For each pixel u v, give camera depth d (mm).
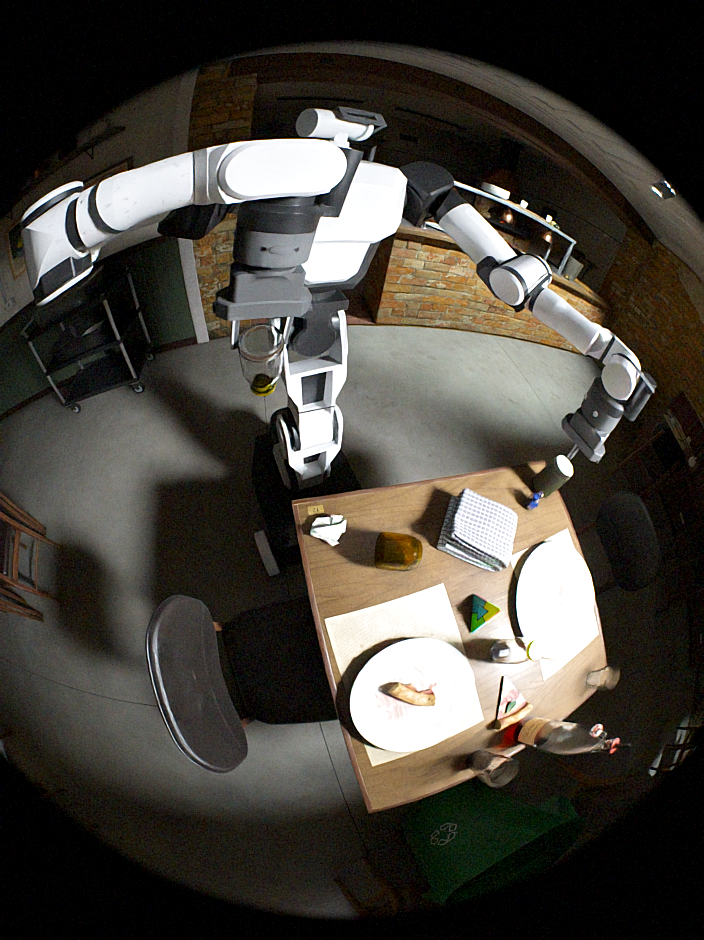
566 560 665
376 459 1667
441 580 627
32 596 925
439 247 1716
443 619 583
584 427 452
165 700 355
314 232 230
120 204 95
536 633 563
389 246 1727
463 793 674
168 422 1645
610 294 2080
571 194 1727
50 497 1266
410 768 398
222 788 702
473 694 477
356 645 543
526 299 385
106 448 1503
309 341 626
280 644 766
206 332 1976
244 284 263
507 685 498
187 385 1807
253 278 259
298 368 712
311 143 112
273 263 237
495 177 2139
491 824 352
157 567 1231
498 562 601
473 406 1985
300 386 711
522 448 1860
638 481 1952
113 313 1335
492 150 2293
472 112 534
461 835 356
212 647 599
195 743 337
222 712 488
